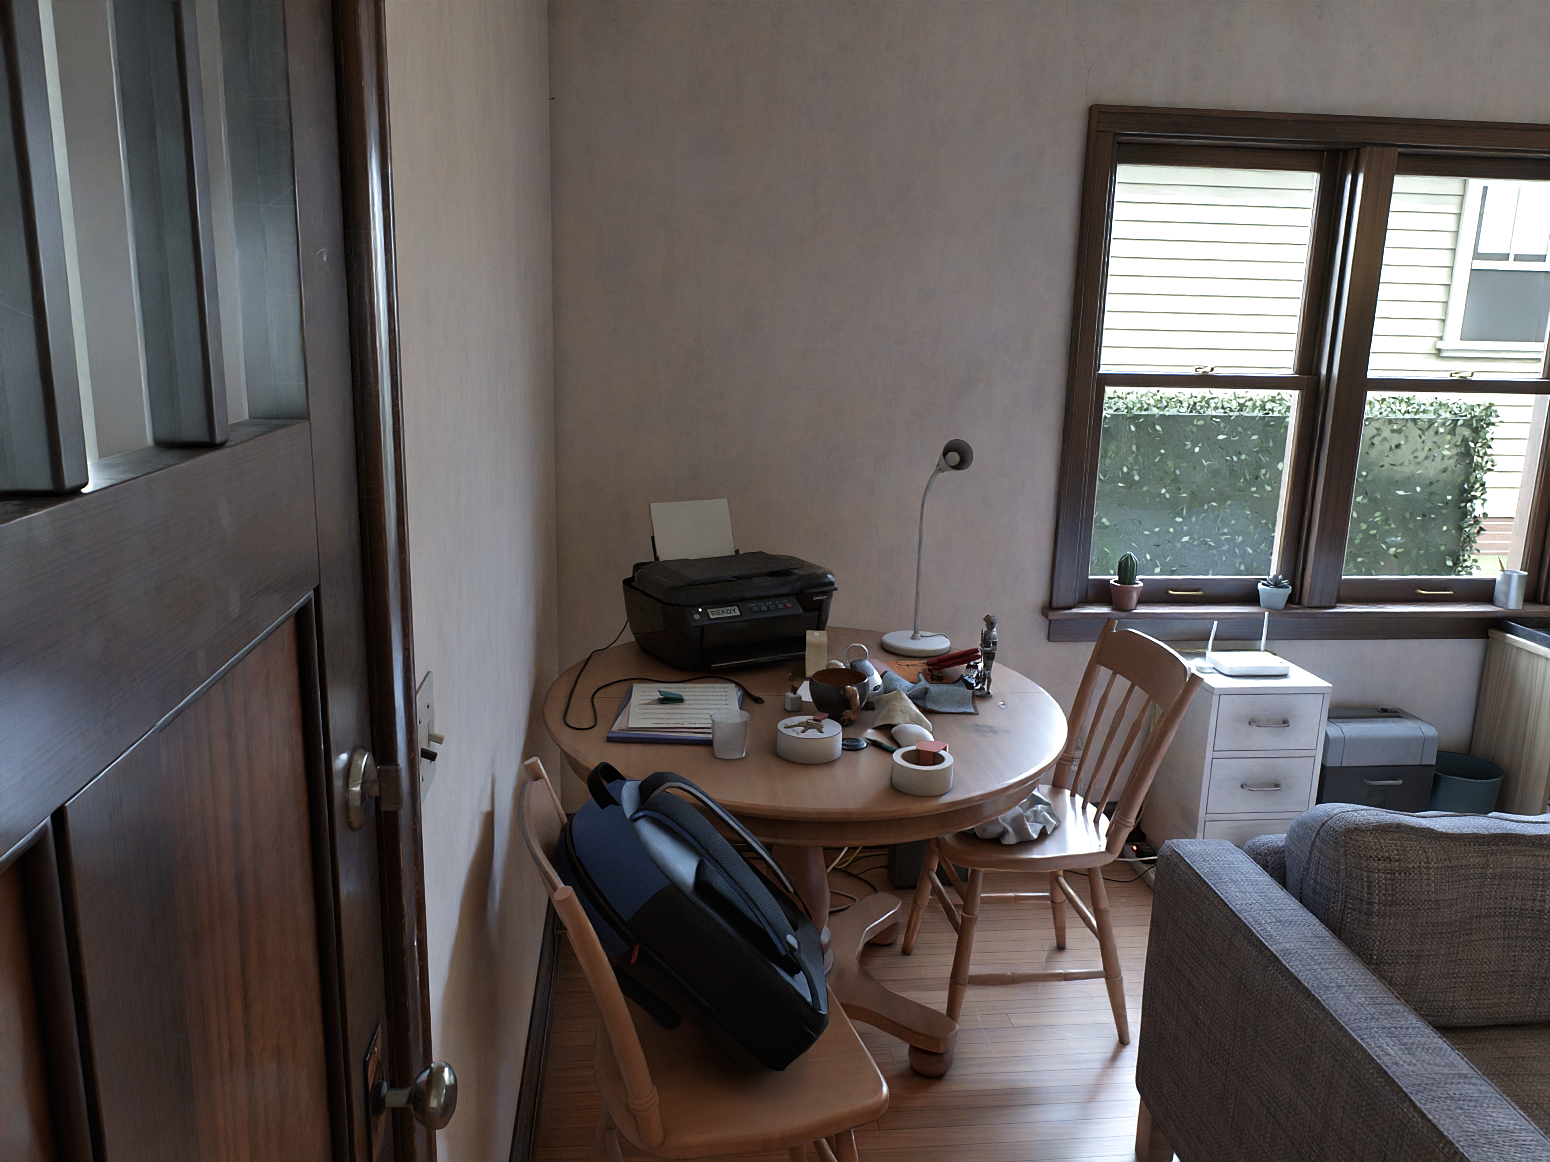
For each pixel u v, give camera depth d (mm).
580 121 2913
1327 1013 1570
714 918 1598
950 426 3185
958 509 3240
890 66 2960
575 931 1406
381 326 928
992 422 3194
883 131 2994
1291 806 3153
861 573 3252
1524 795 3337
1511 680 3386
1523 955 1840
